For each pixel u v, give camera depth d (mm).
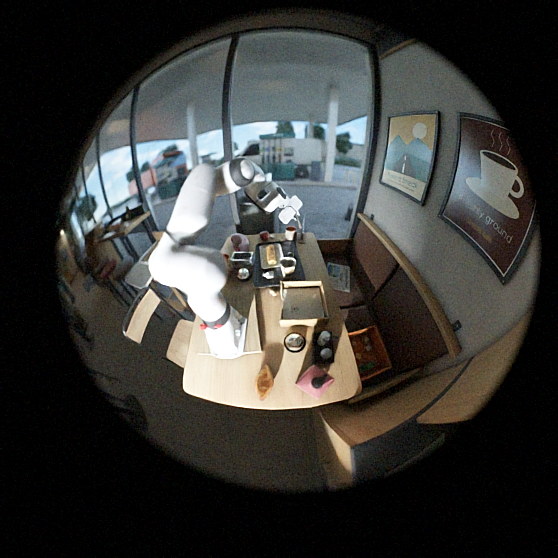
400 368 448
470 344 150
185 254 230
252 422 447
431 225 459
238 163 335
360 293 967
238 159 337
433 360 290
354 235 1274
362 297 938
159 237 864
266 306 580
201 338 404
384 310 725
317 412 391
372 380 472
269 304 589
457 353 182
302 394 298
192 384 251
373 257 909
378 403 286
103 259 587
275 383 327
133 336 280
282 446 280
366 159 860
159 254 222
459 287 293
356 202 1226
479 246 199
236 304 555
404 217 648
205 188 281
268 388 286
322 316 520
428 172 394
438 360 283
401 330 550
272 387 314
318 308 550
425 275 504
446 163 283
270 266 770
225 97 451
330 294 639
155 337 789
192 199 257
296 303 568
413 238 592
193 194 258
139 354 529
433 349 313
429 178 399
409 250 627
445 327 292
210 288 243
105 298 719
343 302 911
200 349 366
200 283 228
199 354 358
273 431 401
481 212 173
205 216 291
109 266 543
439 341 300
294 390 310
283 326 503
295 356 414
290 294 604
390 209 766
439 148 285
